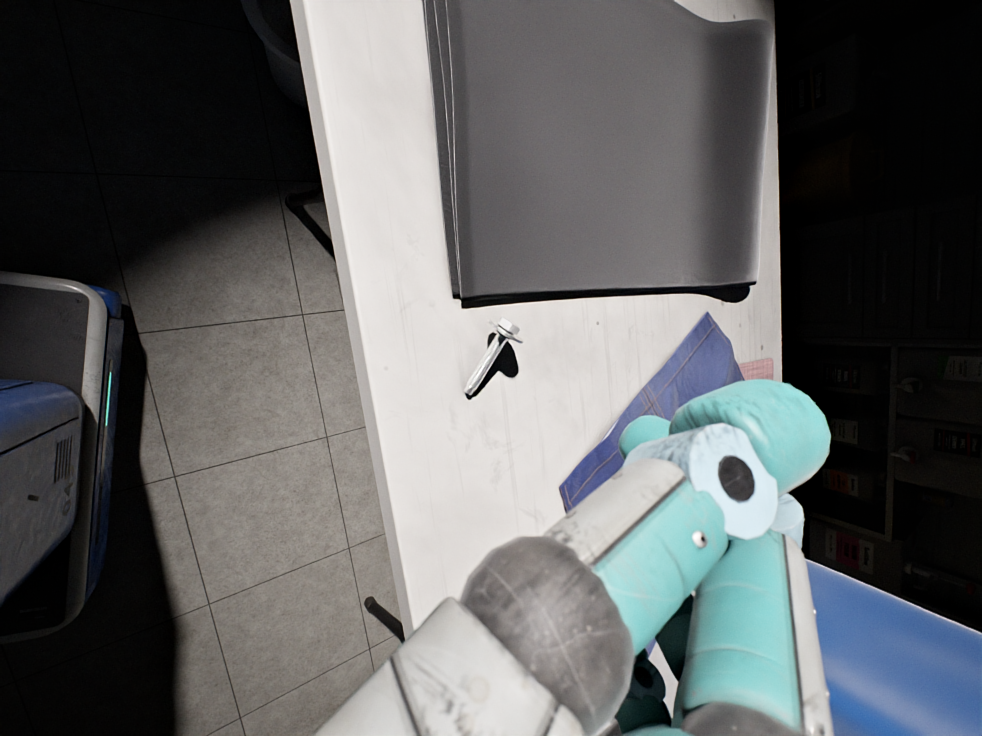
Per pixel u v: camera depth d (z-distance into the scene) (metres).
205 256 0.817
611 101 0.368
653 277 0.421
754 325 0.550
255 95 0.843
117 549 0.774
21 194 0.676
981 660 0.400
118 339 0.683
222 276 0.835
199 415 0.830
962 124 1.630
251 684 0.913
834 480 2.002
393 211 0.280
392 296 0.284
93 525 0.641
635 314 0.420
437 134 0.288
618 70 0.368
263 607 0.916
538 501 0.367
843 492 1.983
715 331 0.494
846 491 1.970
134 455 0.779
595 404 0.398
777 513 0.088
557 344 0.367
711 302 0.492
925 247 1.397
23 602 0.583
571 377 0.378
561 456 0.379
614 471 0.409
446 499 0.318
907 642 0.432
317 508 0.964
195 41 0.784
